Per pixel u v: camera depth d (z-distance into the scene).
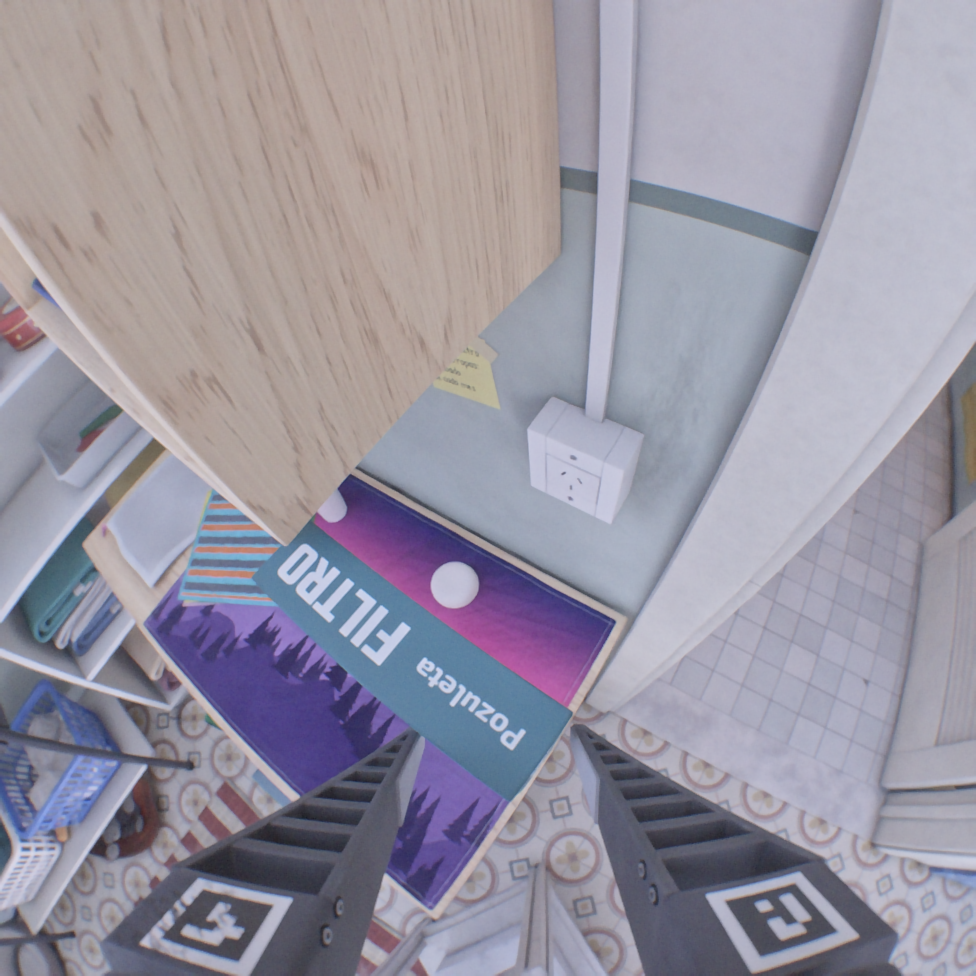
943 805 0.711
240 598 0.651
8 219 0.053
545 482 0.382
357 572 0.174
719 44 0.120
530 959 0.467
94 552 0.742
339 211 0.118
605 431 0.328
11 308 0.627
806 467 0.236
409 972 0.889
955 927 0.662
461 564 0.630
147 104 0.063
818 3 0.087
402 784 0.115
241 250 0.100
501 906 0.877
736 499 0.293
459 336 0.200
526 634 0.592
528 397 0.371
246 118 0.082
